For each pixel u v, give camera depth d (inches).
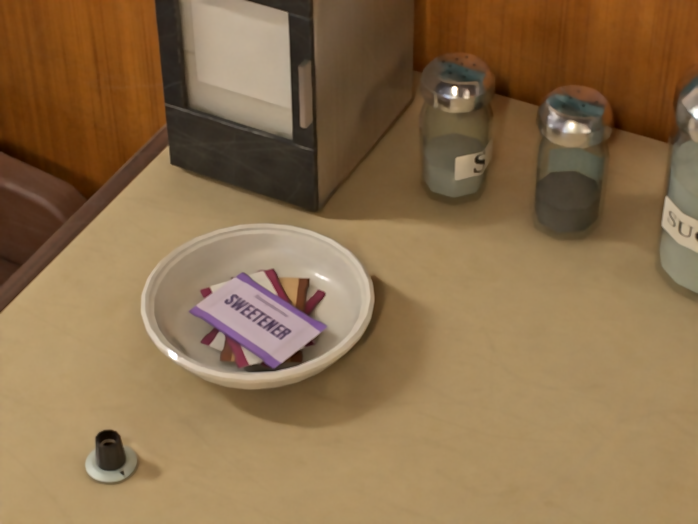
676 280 35.74
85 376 34.17
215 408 33.46
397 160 39.49
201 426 33.09
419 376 34.08
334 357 32.84
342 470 32.18
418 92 41.55
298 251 35.78
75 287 36.23
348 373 34.16
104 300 35.90
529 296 35.86
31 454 32.57
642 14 38.52
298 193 37.61
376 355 34.55
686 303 35.64
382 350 34.66
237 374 32.44
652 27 38.60
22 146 52.11
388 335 35.00
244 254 35.91
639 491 31.70
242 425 33.10
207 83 37.36
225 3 35.66
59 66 49.09
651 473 32.04
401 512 31.38
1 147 52.64
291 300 34.85
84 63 48.50
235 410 33.41
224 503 31.59
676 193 34.72
